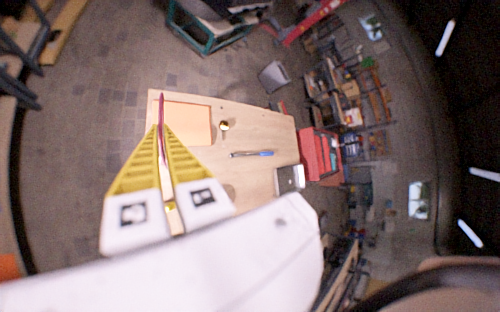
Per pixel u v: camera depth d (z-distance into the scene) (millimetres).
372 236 3743
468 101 1119
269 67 1709
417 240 2531
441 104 1989
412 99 2619
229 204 59
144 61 917
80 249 470
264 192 723
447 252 1599
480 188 1022
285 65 2585
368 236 3828
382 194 3582
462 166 1531
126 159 823
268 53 2245
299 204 67
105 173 701
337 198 3568
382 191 3584
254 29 2087
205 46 1254
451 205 1874
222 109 612
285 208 61
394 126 3180
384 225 3274
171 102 453
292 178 898
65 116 491
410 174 2877
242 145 666
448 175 1991
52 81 383
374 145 3657
